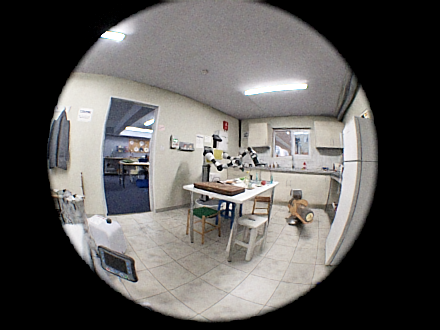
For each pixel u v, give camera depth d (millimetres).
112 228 846
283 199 2802
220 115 3601
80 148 1196
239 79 1927
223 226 1986
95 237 659
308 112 2673
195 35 952
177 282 700
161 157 2378
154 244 1254
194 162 2984
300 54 937
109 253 433
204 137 3185
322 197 2144
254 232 1108
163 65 1510
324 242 986
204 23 757
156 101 2205
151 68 1532
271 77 1688
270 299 436
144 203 2637
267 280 697
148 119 4433
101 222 838
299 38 674
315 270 576
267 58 1247
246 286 668
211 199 2654
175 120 2565
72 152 1071
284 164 3359
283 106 2724
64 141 884
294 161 3171
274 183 1824
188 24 758
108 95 1469
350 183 680
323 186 2162
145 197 3074
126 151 6049
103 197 1579
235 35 929
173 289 596
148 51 1113
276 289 540
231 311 378
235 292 605
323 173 2192
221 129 3647
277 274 748
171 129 2512
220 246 1400
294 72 1368
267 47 1029
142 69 1503
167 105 2395
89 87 1129
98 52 708
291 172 2732
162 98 2292
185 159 2798
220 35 952
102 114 1454
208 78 1967
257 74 1692
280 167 3219
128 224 1557
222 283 737
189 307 412
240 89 2281
